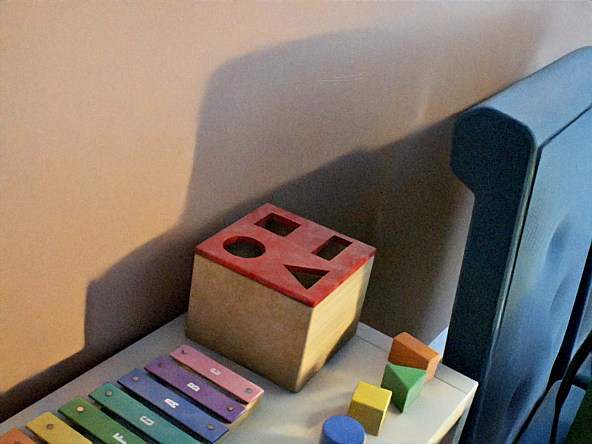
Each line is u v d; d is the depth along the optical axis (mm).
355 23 1077
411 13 1209
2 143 659
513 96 900
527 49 1775
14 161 677
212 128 897
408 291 1741
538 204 880
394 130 1330
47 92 678
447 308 2079
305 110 1056
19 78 647
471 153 876
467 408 939
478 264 913
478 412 984
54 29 658
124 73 746
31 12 632
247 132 960
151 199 855
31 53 648
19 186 693
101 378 843
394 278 1628
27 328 772
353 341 968
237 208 1009
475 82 1573
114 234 826
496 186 871
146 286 910
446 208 1736
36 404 795
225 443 788
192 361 845
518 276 914
